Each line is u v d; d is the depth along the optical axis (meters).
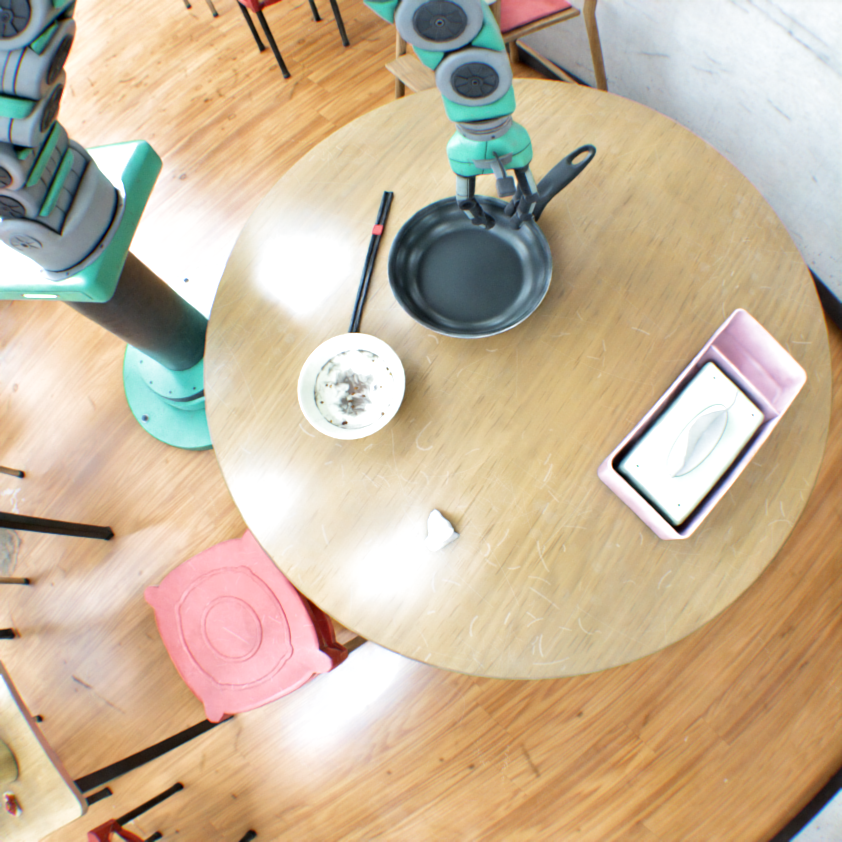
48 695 1.403
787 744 1.168
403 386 0.675
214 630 0.952
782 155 1.167
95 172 0.651
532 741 1.270
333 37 1.856
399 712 1.321
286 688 0.915
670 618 0.629
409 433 0.712
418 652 0.652
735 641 1.267
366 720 1.323
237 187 1.719
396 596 0.670
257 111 1.796
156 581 1.457
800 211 1.257
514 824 1.215
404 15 0.395
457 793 1.254
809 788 1.115
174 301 1.250
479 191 0.780
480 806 1.238
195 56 1.935
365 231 0.783
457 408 0.713
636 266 0.732
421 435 0.710
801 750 1.155
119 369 1.617
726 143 1.313
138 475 1.532
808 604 1.259
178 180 1.762
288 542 0.697
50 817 0.623
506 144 0.563
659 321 0.712
